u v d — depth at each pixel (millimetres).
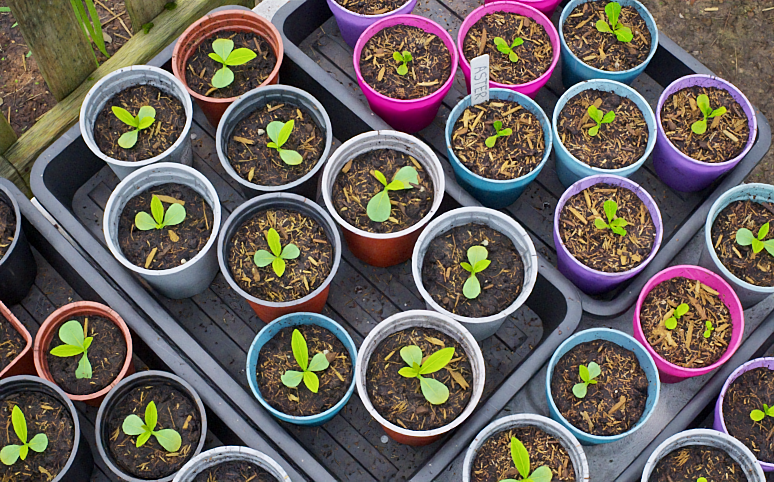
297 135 873
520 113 890
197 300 898
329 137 853
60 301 900
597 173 863
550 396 794
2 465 768
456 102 967
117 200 840
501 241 838
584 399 808
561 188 936
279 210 842
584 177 879
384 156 865
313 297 818
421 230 861
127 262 813
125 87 891
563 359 819
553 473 788
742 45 1867
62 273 899
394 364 800
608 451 855
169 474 786
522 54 912
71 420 776
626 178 943
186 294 887
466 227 840
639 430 861
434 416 781
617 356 819
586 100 890
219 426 829
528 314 896
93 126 878
